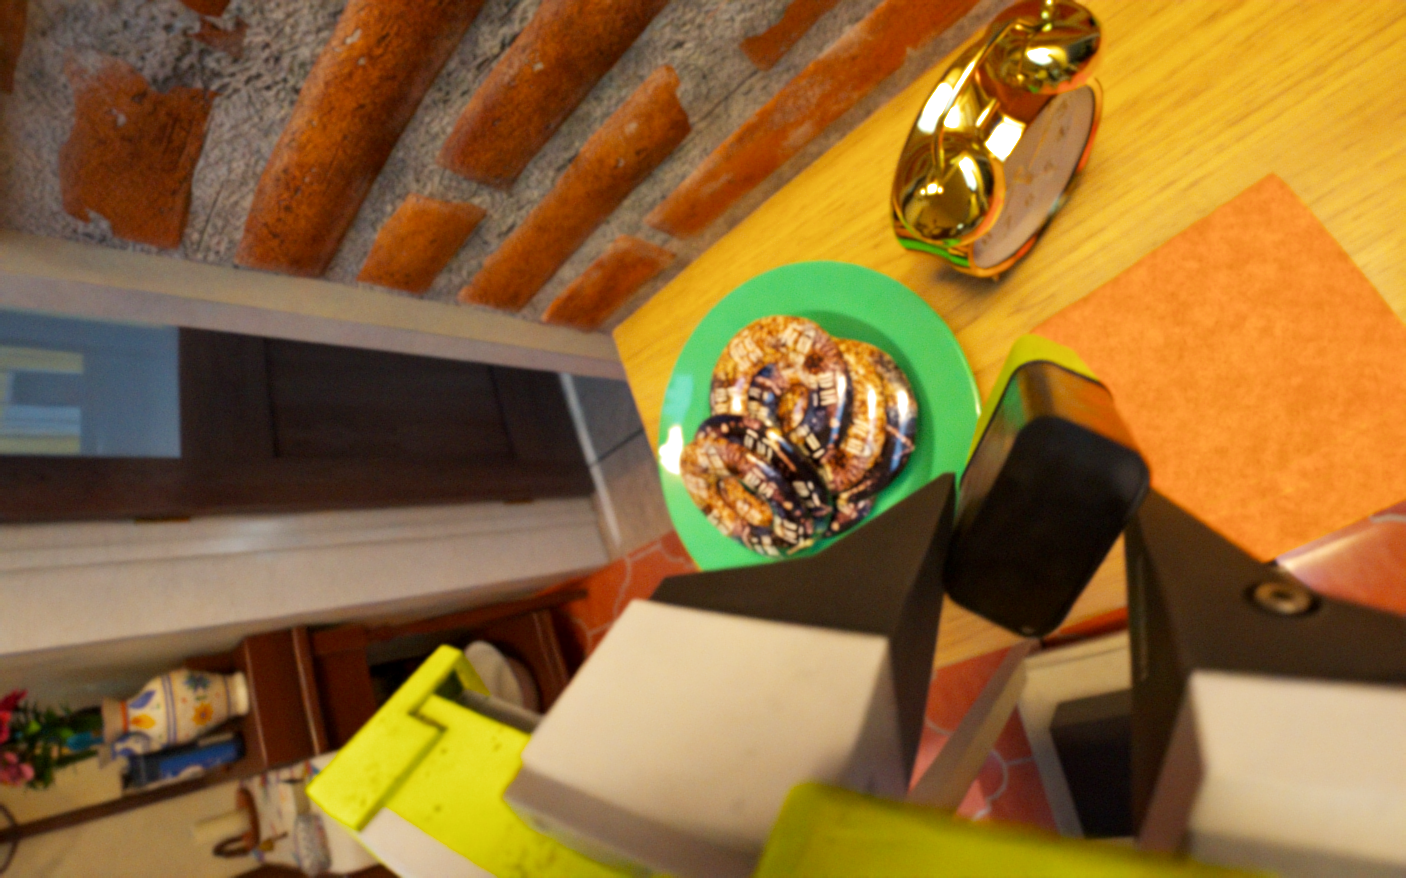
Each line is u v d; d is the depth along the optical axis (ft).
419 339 1.465
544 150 1.060
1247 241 0.818
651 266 1.512
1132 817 2.114
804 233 1.368
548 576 5.116
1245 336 0.820
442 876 0.215
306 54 0.731
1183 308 0.877
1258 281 0.809
